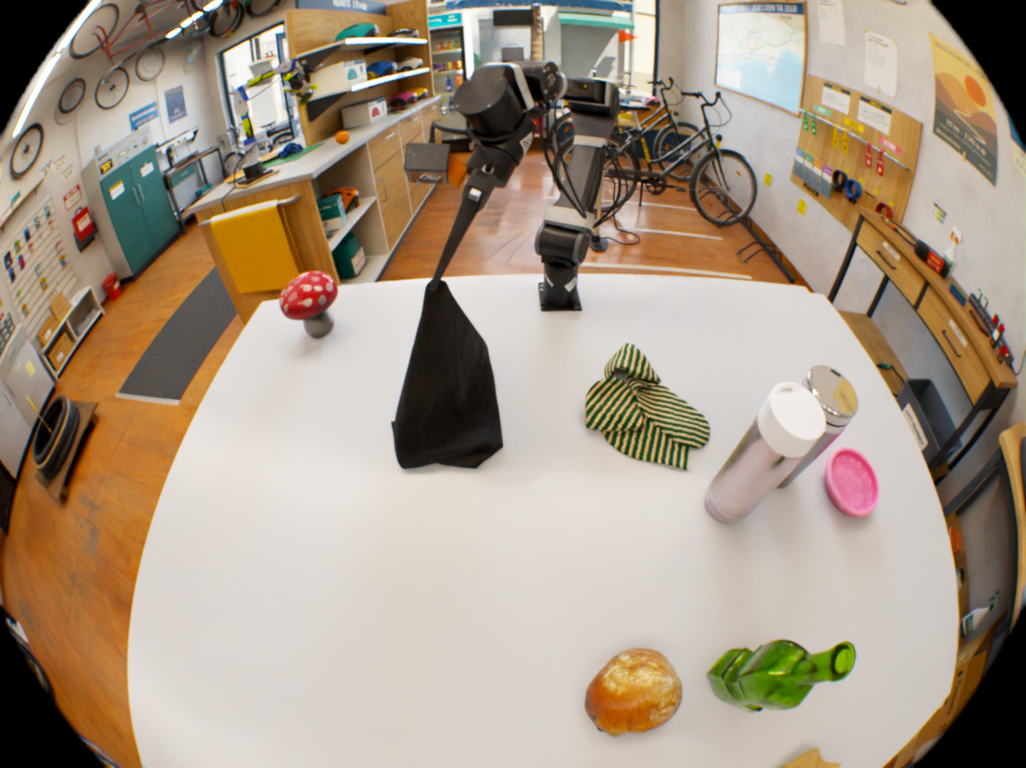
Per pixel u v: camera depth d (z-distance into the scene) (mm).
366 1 1781
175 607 331
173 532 414
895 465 439
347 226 1719
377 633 358
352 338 703
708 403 569
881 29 491
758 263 2370
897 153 944
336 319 747
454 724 287
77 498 1102
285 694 286
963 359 586
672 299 756
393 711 293
